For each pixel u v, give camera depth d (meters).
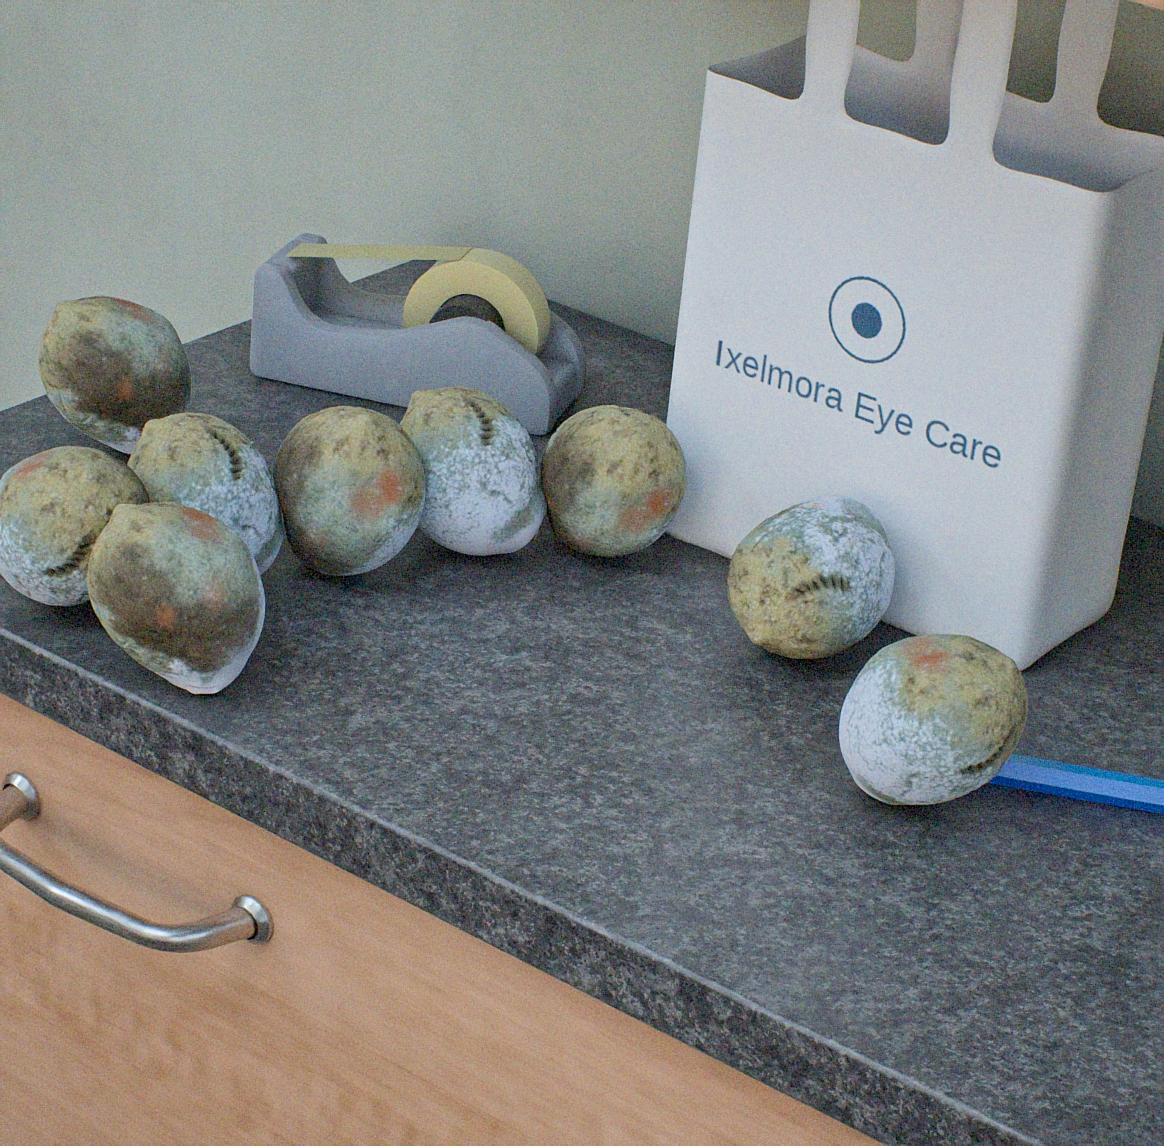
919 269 1.220
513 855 1.099
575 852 1.105
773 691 1.226
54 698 1.205
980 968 1.061
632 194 1.530
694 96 1.489
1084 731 1.220
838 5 1.203
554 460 1.284
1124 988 1.058
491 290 1.421
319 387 1.447
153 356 1.335
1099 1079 1.008
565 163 1.550
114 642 1.212
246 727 1.162
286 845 1.171
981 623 1.254
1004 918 1.091
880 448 1.258
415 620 1.252
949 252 1.209
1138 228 1.201
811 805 1.150
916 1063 1.007
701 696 1.217
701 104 1.488
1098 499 1.262
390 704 1.188
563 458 1.281
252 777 1.147
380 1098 1.183
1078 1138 0.978
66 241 1.794
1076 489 1.239
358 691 1.195
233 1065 1.232
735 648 1.256
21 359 1.851
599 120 1.529
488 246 1.598
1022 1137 0.977
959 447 1.235
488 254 1.428
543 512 1.299
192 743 1.162
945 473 1.243
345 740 1.161
